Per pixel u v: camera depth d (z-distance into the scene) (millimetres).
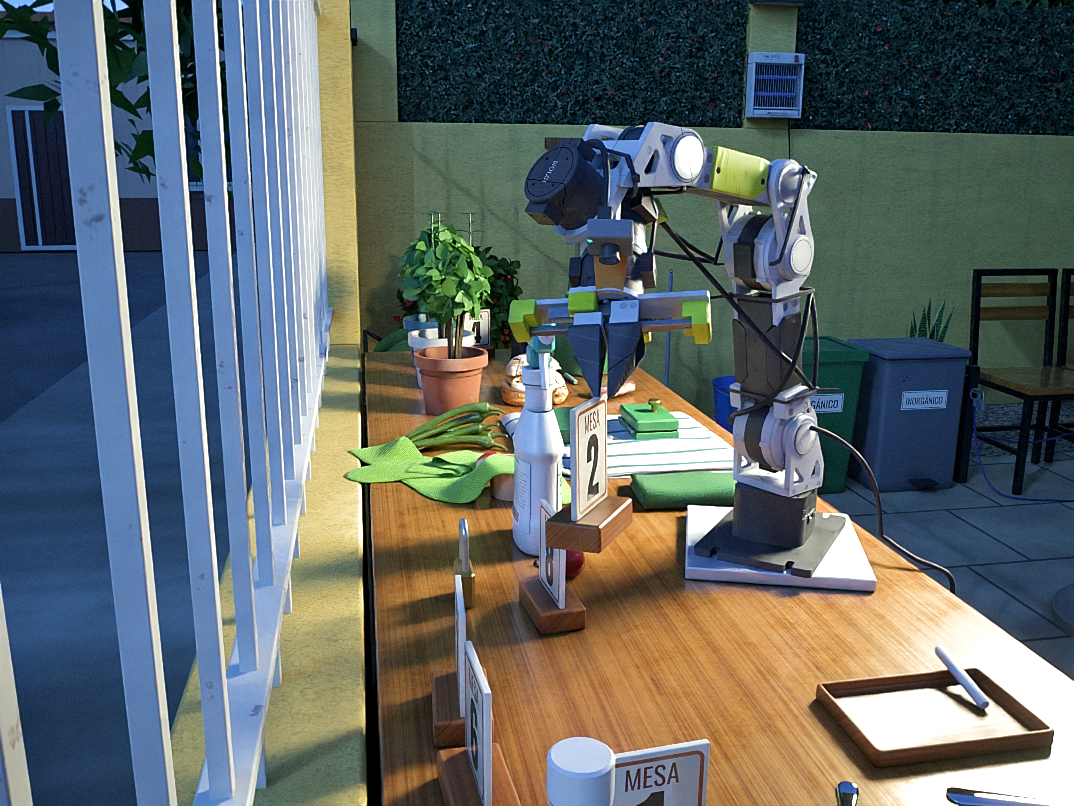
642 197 821
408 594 969
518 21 4406
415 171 4466
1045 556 3230
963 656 852
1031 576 3070
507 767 690
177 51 428
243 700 605
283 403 1012
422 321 2112
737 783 674
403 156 4441
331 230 2240
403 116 4430
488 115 4491
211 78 551
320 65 2150
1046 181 5070
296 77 1319
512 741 722
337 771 684
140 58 6166
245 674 636
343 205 2232
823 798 658
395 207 4488
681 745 537
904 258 5024
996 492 3875
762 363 999
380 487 1291
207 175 563
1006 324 5229
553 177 775
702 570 1004
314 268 1650
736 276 970
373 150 4410
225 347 588
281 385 1007
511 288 4194
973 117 4955
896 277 5041
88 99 296
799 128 4799
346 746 713
